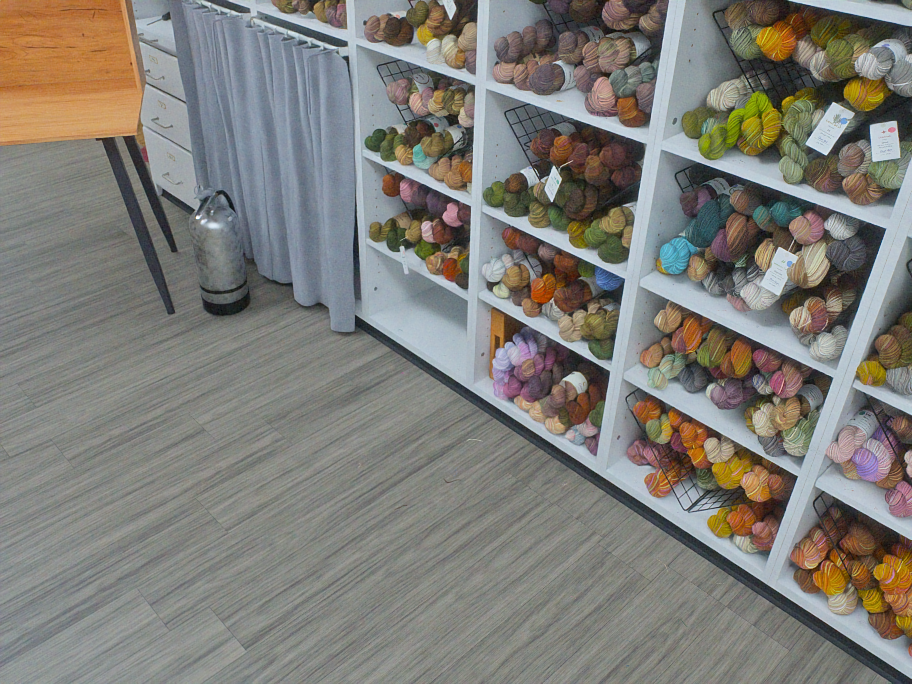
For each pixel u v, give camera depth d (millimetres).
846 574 1967
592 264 2194
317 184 2809
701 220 1791
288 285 3373
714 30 1762
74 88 3070
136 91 3047
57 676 1923
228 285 3107
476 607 2105
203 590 2134
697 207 1838
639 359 2216
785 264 1679
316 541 2275
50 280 3380
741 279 1806
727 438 2065
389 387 2837
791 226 1664
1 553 2219
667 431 2170
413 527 2322
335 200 2761
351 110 2585
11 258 3524
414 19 2278
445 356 2828
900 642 1922
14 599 2098
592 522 2347
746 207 1756
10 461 2510
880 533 1921
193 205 3728
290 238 3073
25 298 3265
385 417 2708
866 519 1945
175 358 2954
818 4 1460
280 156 2893
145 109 3706
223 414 2707
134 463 2513
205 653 1983
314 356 2977
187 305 3240
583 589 2156
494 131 2234
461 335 2932
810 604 2015
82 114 2846
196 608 2088
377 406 2753
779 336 1822
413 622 2066
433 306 3084
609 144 2076
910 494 1754
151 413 2706
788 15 1653
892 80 1424
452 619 2075
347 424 2677
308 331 3105
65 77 3119
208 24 2901
